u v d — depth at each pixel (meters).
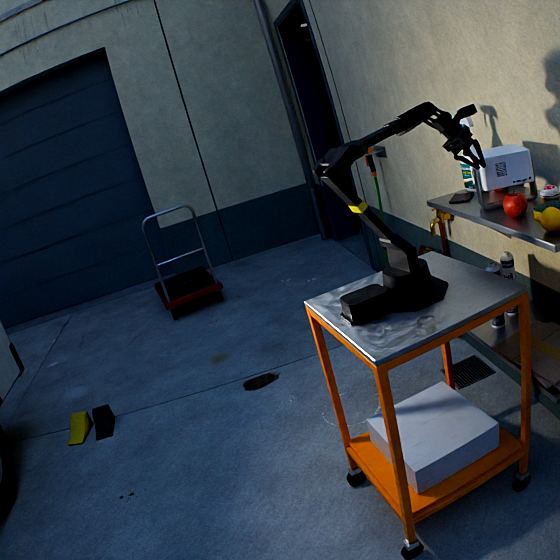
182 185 4.788
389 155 2.650
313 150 4.443
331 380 1.535
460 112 1.217
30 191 4.765
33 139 4.615
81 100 4.606
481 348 2.212
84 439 2.451
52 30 4.116
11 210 4.774
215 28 4.433
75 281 5.119
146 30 4.326
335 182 1.128
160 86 4.502
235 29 4.466
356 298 1.248
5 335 2.575
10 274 4.960
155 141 4.634
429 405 1.512
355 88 2.792
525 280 1.660
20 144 4.600
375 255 3.566
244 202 4.931
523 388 1.230
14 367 2.558
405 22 1.867
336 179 1.128
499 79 1.400
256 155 4.829
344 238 4.705
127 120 4.534
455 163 1.935
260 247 5.076
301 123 4.521
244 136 4.762
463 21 1.449
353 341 1.152
